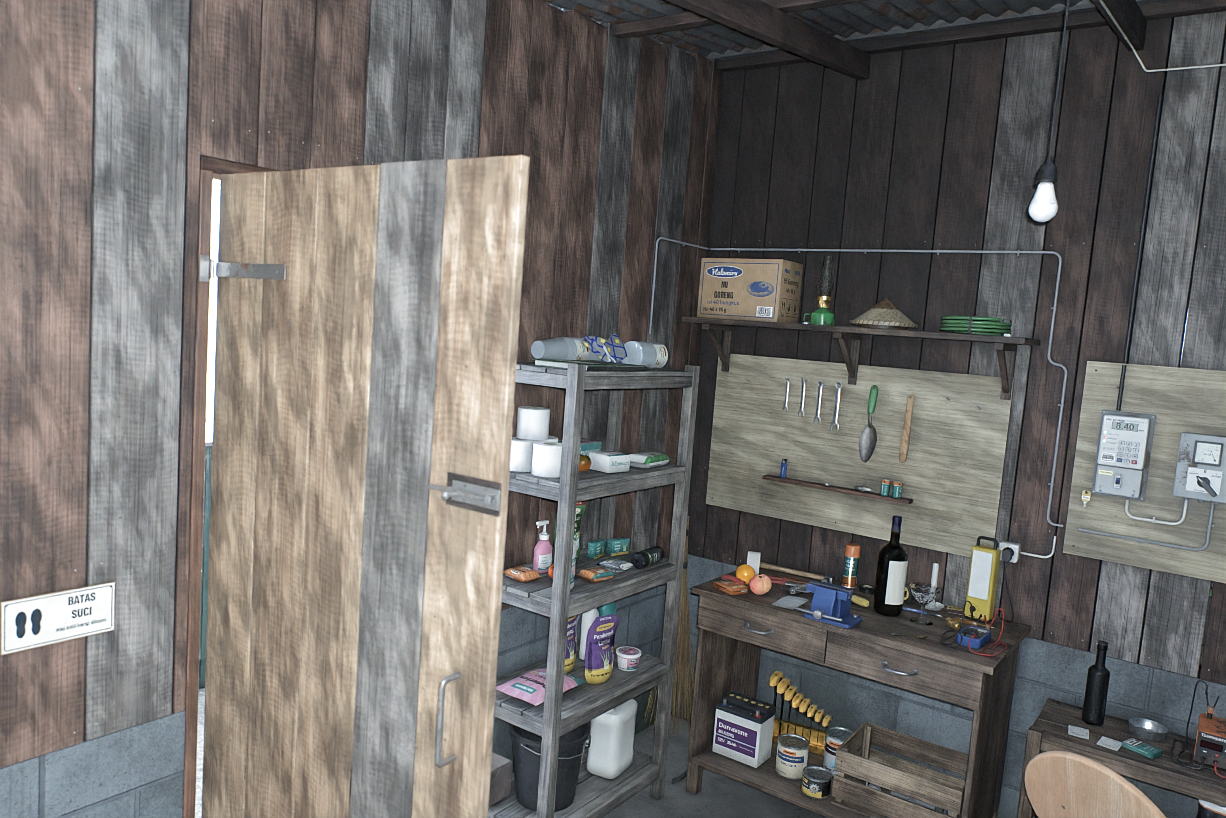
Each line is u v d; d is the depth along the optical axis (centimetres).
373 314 172.6
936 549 328.4
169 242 194.2
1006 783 318.5
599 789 306.6
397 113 239.8
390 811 175.2
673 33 330.8
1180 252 281.6
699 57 357.9
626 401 344.9
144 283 190.9
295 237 185.2
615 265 328.5
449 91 253.8
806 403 356.4
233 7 199.5
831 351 351.1
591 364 268.5
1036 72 304.0
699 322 356.0
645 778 319.8
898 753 323.7
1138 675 292.9
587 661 300.0
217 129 199.9
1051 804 233.8
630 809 321.2
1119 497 292.5
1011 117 309.2
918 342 331.0
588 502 332.5
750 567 335.7
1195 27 277.1
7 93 166.4
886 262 336.9
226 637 206.0
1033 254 306.7
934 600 323.2
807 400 356.1
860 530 345.2
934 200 325.7
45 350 176.8
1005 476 314.8
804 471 358.0
